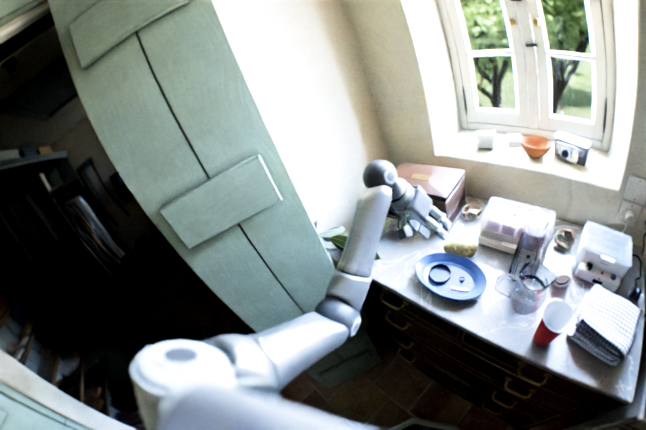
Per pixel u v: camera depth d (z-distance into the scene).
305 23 0.678
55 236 1.250
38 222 1.059
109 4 0.238
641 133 0.263
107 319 1.539
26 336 0.582
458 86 0.902
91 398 0.806
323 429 0.079
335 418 1.062
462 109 0.957
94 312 1.372
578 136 0.603
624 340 0.211
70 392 0.636
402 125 0.951
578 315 0.341
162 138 0.438
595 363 0.258
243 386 0.161
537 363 0.352
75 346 0.998
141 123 0.405
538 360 0.354
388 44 0.749
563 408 0.347
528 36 0.544
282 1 0.603
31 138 1.130
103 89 0.334
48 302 0.857
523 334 0.421
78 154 2.094
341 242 0.826
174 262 3.075
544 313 0.371
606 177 0.451
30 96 0.692
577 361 0.293
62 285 1.460
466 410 0.865
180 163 0.476
